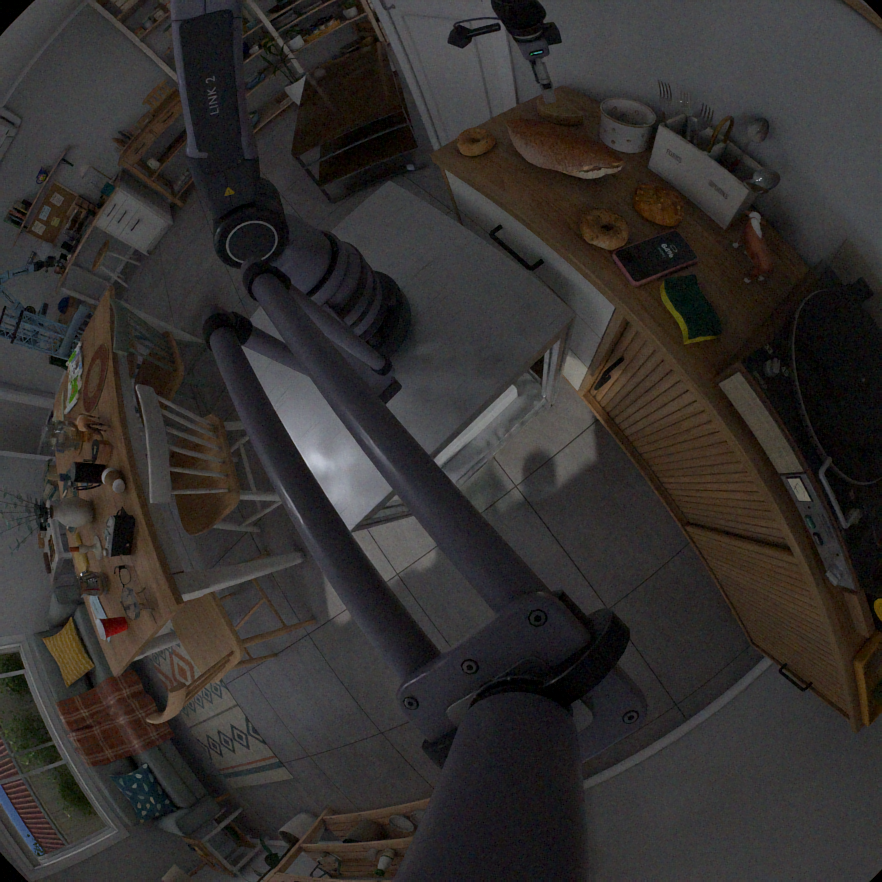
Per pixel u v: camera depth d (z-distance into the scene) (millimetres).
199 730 1573
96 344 1034
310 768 1348
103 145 1324
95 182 1541
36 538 1781
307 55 1886
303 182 1788
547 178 536
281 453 138
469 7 466
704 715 923
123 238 1934
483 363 599
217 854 933
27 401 2237
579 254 507
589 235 486
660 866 403
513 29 206
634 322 486
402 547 1356
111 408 907
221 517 1076
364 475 631
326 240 429
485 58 647
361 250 695
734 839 325
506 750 52
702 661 1002
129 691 1450
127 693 1425
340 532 124
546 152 469
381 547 1378
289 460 137
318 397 675
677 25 218
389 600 113
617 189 501
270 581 1500
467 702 86
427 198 1522
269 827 1374
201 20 84
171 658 1672
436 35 651
